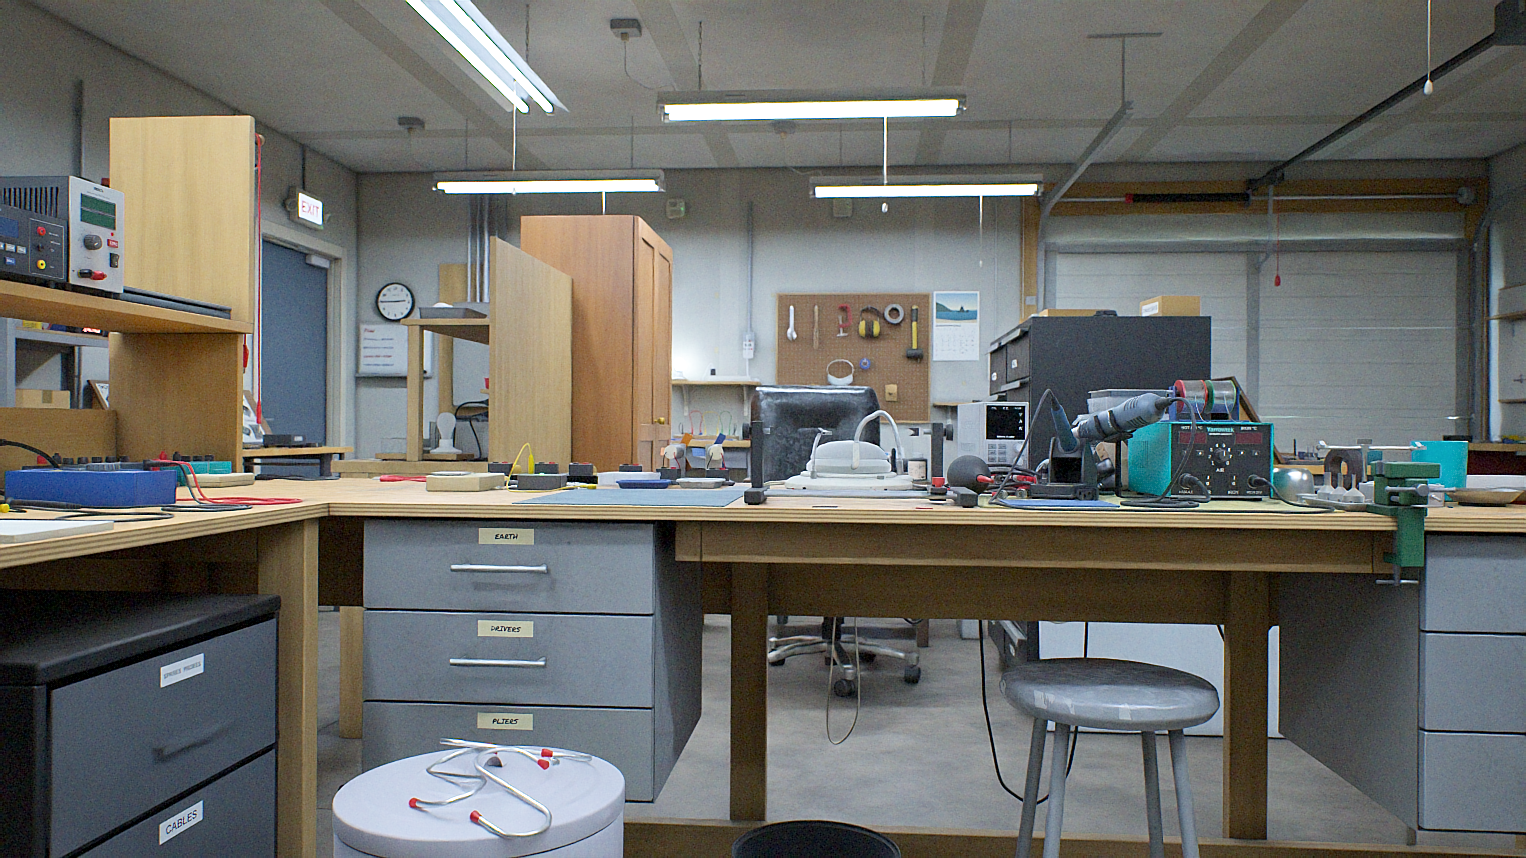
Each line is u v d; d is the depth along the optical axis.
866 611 2.125
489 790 1.161
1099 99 5.400
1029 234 6.698
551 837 1.098
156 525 1.153
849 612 2.127
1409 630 1.465
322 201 6.512
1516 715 1.416
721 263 6.868
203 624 1.287
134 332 2.047
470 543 1.532
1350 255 6.491
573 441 4.259
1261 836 2.025
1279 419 6.523
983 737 3.426
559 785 1.189
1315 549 1.480
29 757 1.028
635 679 1.512
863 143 6.260
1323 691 1.731
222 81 5.217
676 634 1.709
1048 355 3.602
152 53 4.831
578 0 4.198
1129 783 2.987
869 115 4.396
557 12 4.320
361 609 3.359
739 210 6.859
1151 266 6.587
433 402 7.024
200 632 1.282
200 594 1.456
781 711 3.724
